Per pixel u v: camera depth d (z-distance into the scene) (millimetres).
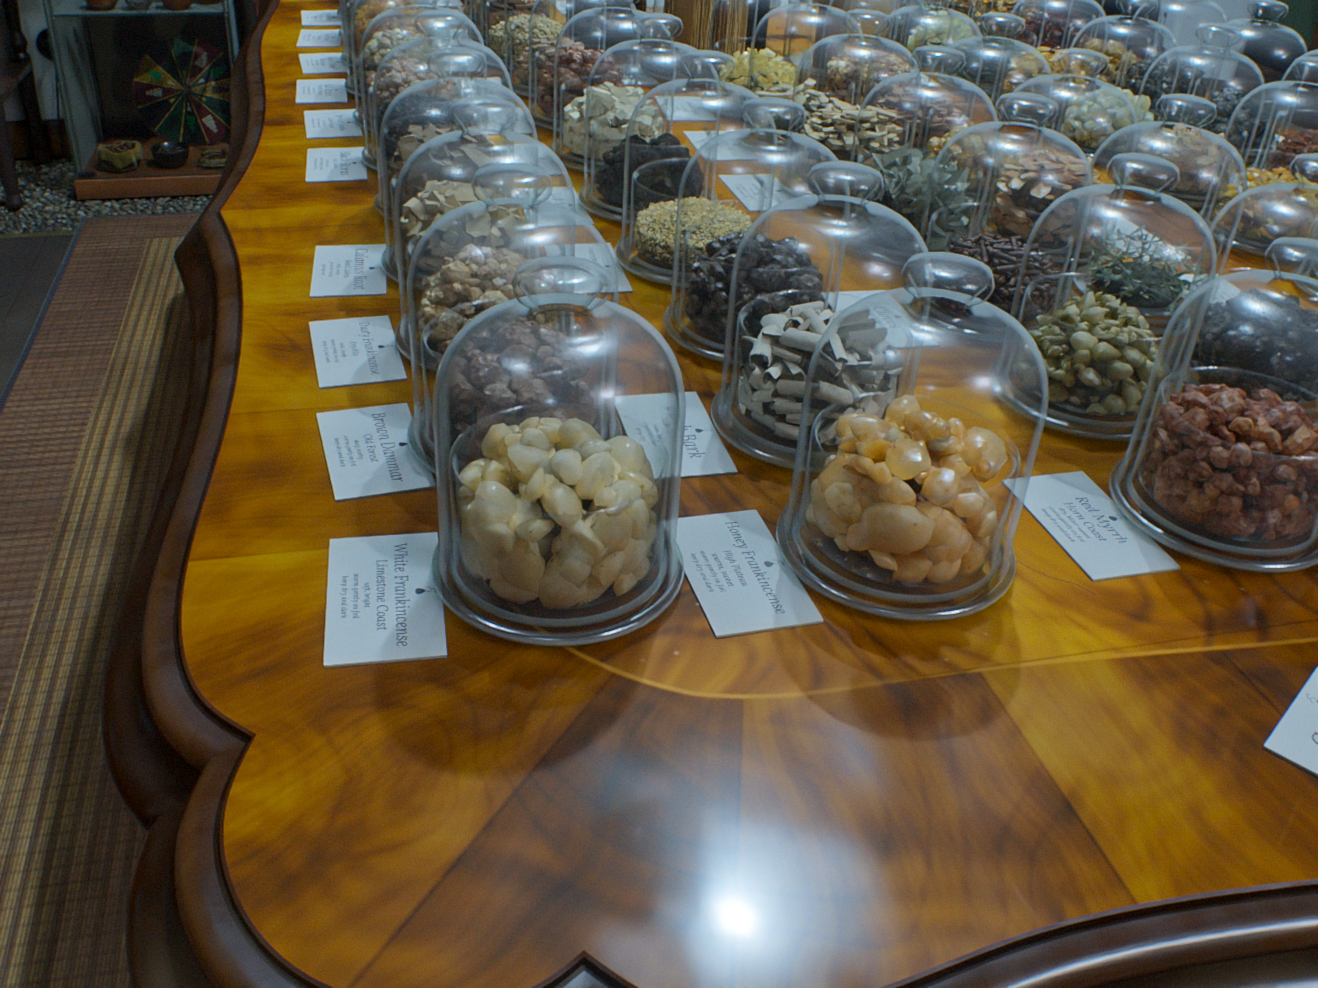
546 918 324
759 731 390
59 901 1200
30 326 2309
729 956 317
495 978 308
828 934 325
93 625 1565
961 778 377
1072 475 536
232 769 367
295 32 1200
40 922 1177
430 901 327
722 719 394
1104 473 542
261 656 407
